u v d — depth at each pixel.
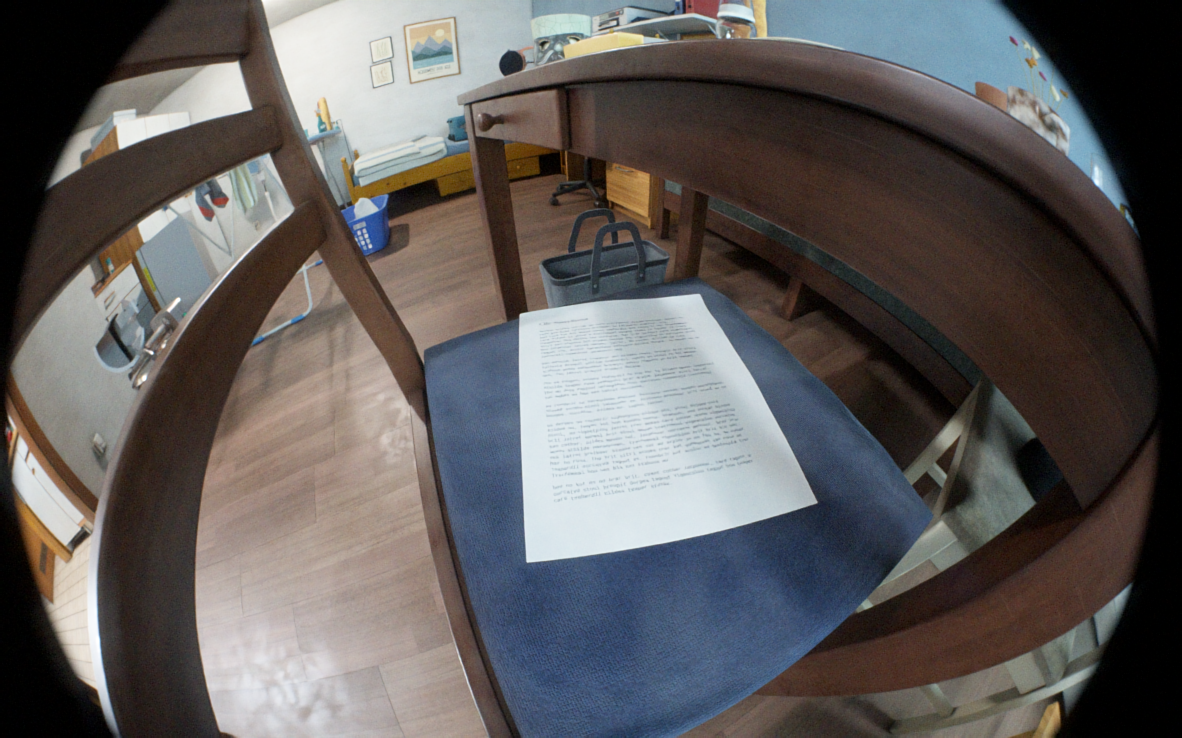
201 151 0.077
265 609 0.524
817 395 0.304
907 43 0.420
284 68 1.480
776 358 0.343
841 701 0.392
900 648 0.149
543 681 0.166
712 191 0.210
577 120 0.304
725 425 0.288
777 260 1.089
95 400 0.474
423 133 2.841
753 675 0.159
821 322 1.162
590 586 0.206
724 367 0.331
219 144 0.090
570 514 0.240
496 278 0.937
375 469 0.808
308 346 1.204
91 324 0.431
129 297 0.920
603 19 1.358
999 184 0.051
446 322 1.219
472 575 0.217
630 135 0.251
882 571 0.188
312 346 1.200
